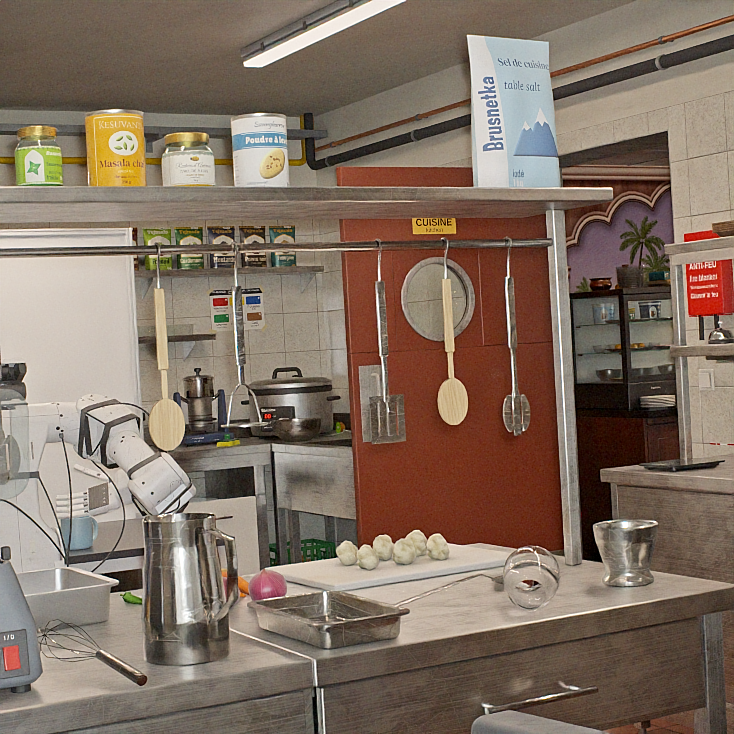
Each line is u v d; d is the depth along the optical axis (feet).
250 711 6.482
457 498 19.486
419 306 22.494
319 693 6.670
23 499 11.693
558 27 18.941
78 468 12.946
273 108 24.073
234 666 6.545
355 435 18.820
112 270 15.812
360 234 18.880
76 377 15.600
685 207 17.071
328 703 6.671
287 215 8.237
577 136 18.793
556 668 7.291
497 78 8.562
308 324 25.166
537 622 7.208
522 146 8.598
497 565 8.959
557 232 8.828
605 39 18.183
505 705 6.977
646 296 26.085
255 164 7.763
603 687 7.432
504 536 19.812
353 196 7.676
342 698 6.706
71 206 7.087
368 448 18.894
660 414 25.367
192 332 24.129
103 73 20.263
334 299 24.935
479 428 19.653
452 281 21.623
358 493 18.835
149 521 6.920
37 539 11.700
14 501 11.659
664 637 7.630
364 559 8.810
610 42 18.101
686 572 14.107
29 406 11.889
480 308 19.686
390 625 6.930
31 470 11.752
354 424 18.823
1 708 5.965
